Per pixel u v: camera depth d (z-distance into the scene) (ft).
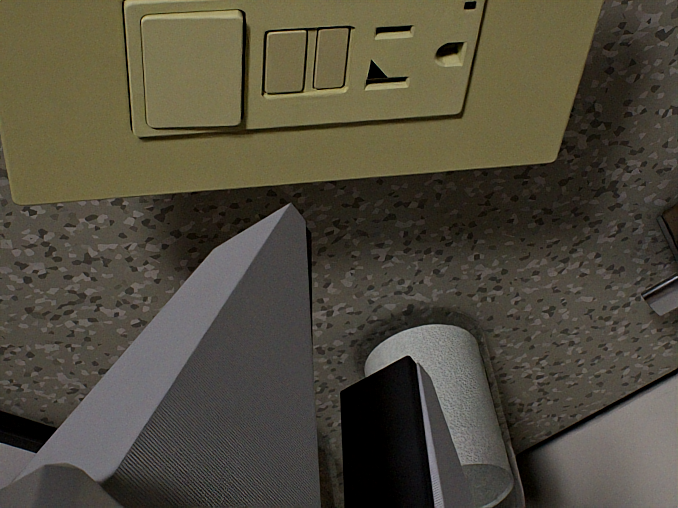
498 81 0.802
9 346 1.124
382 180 1.043
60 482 0.224
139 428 0.276
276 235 0.435
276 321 0.388
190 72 0.736
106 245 1.042
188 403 0.301
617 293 1.239
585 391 1.377
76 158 0.785
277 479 0.324
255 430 0.328
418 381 0.506
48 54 0.717
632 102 1.026
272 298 0.396
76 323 1.116
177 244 1.058
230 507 0.291
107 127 0.769
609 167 1.085
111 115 0.762
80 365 1.166
